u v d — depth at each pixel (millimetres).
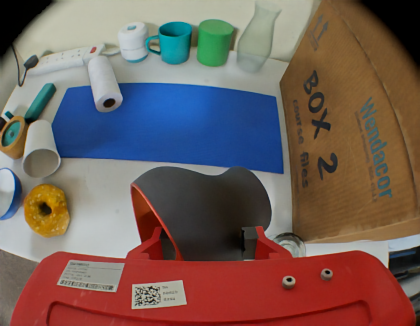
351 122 239
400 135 152
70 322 69
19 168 386
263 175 435
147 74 476
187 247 134
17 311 62
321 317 74
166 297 86
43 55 481
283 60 564
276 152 446
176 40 407
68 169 399
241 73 502
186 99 458
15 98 433
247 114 463
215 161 427
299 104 398
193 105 456
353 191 238
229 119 455
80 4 335
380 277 81
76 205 384
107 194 396
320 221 314
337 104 268
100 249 369
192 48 513
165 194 144
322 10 249
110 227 382
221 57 470
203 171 425
